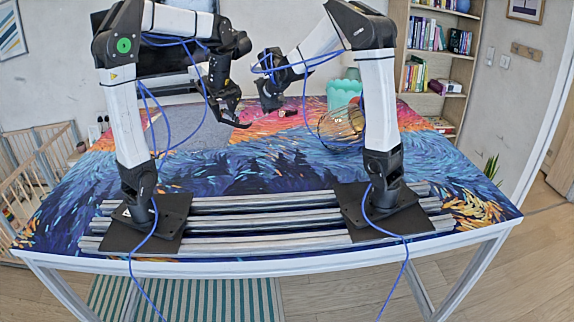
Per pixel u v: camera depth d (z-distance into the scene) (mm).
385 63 461
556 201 1869
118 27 349
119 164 479
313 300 1337
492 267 1399
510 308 1126
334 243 537
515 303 1145
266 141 953
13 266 1249
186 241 523
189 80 1898
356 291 1375
